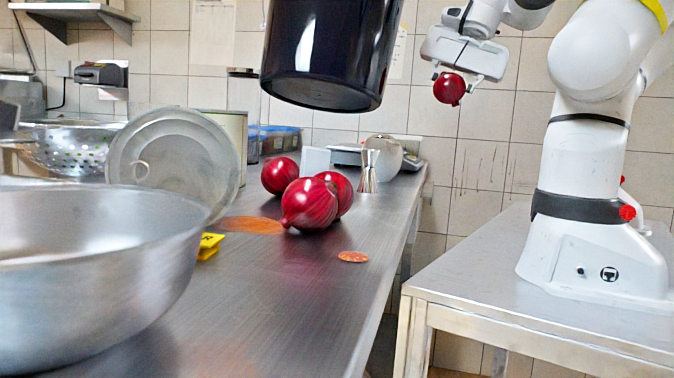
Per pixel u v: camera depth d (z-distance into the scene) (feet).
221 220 2.061
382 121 6.060
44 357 0.712
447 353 6.278
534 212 2.279
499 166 5.779
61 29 6.956
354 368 0.940
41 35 7.181
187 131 1.743
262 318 1.105
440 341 6.278
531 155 5.668
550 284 2.119
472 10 3.324
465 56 3.356
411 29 5.810
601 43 1.783
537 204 2.248
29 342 0.678
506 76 5.613
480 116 5.752
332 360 0.934
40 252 1.174
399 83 5.939
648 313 1.922
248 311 1.139
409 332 2.140
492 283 2.182
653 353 1.607
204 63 6.543
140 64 6.819
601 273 2.053
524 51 5.525
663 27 1.870
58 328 0.691
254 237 1.817
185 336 0.992
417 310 2.082
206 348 0.948
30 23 7.200
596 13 1.859
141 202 1.237
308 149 2.552
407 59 5.873
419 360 2.101
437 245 6.108
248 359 0.917
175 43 6.633
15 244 1.147
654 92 5.249
